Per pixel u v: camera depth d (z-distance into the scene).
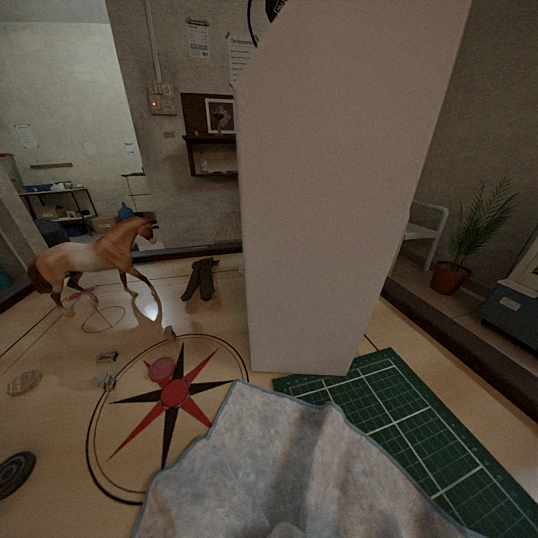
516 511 0.103
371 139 0.094
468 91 1.252
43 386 0.184
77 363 0.212
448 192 1.517
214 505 0.101
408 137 0.092
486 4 1.043
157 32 0.962
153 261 0.477
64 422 0.156
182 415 0.169
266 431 0.156
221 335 0.262
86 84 2.198
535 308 0.817
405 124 0.089
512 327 0.908
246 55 1.114
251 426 0.161
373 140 0.094
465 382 0.191
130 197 2.735
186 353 0.233
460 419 0.159
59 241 1.880
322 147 0.098
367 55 0.077
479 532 0.098
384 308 0.311
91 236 2.789
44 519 0.103
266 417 0.167
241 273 0.410
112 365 0.213
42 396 0.175
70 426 0.154
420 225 1.814
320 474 0.115
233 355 0.232
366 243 0.124
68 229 2.716
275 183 0.110
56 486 0.118
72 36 1.941
